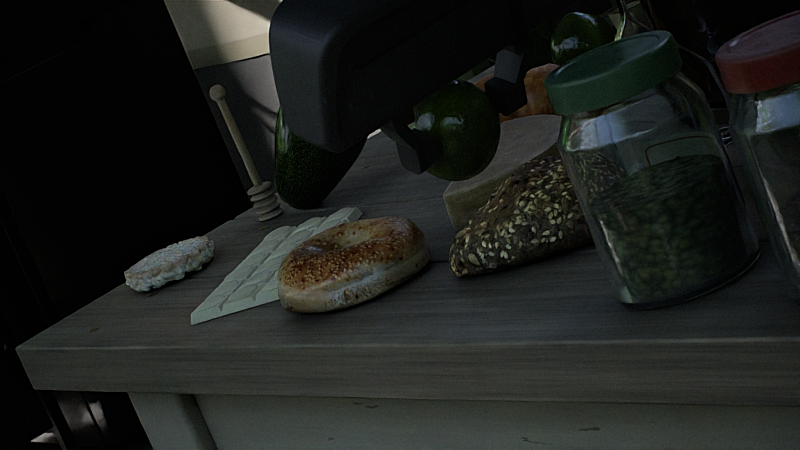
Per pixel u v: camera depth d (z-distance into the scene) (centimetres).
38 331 389.4
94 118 386.1
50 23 381.0
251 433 135.7
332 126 99.8
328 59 97.7
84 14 385.8
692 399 93.0
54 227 379.5
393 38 101.3
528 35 108.5
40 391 384.7
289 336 118.6
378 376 111.5
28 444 384.2
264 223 151.1
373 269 117.8
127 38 391.6
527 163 115.9
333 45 97.5
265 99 464.0
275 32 100.1
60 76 381.9
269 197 151.4
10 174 374.2
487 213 114.5
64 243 380.6
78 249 382.5
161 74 396.1
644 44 96.3
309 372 116.6
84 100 384.9
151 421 143.1
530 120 134.2
